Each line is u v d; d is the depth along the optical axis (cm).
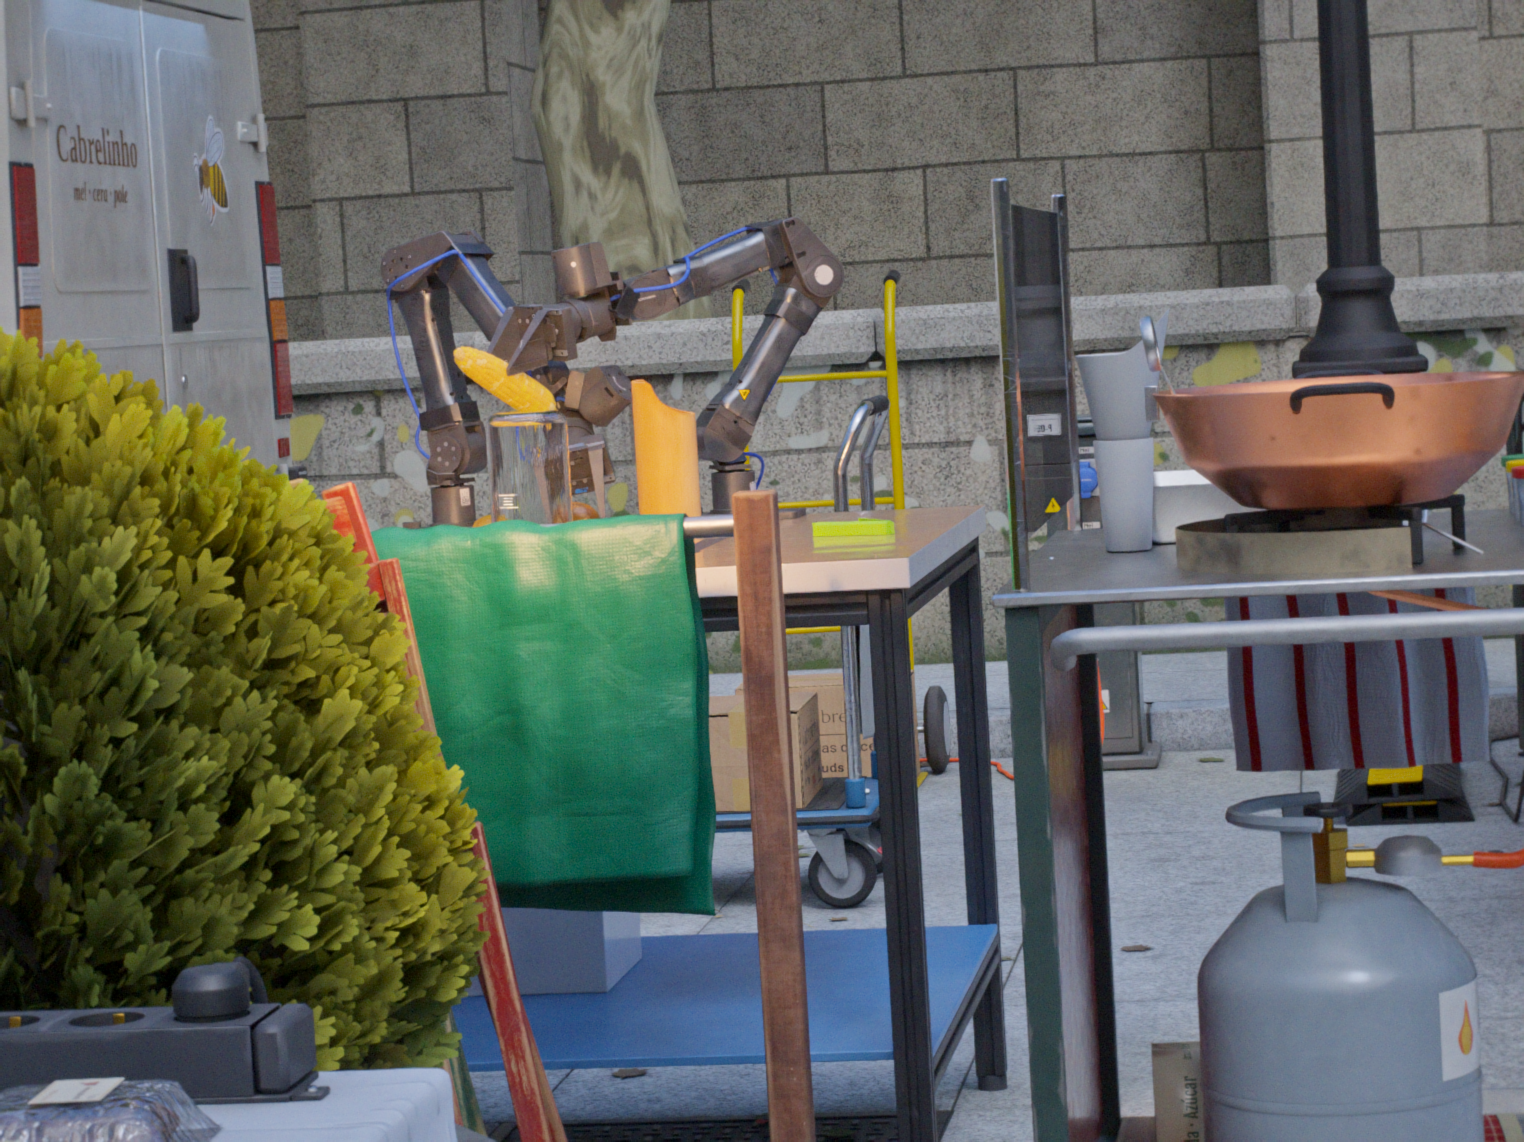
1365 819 756.2
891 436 866.4
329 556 267.0
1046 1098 336.7
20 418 253.8
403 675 278.8
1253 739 413.0
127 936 240.0
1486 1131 388.3
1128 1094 521.9
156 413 267.4
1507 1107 404.5
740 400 523.5
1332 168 852.4
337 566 268.6
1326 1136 340.9
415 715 267.6
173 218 825.6
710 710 695.3
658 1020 470.8
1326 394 329.6
